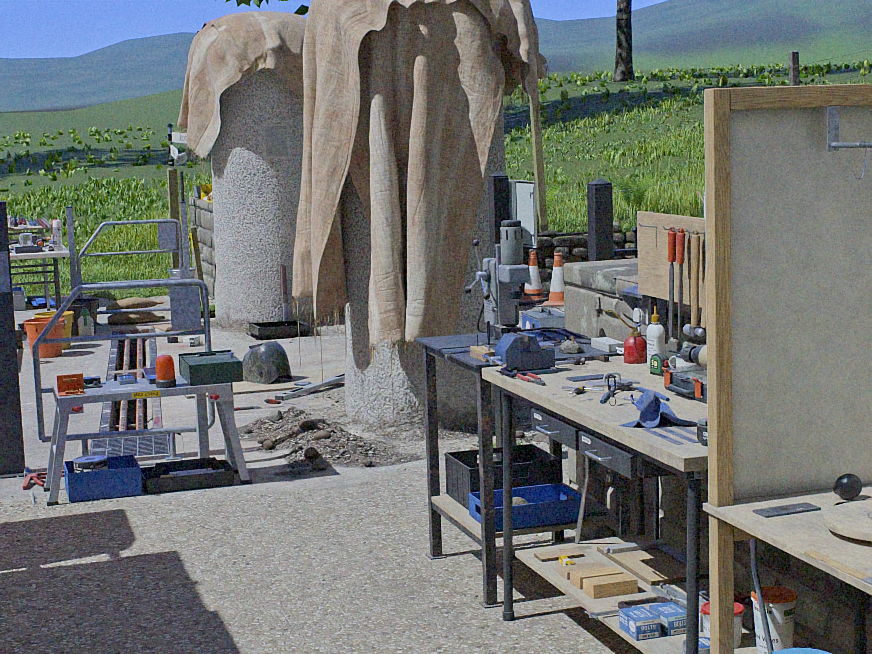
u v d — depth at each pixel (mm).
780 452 3683
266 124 12414
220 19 12477
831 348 3690
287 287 12626
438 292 8019
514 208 14051
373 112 7916
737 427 3639
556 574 4853
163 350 11678
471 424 8296
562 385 4721
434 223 7954
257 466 7612
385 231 7930
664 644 4184
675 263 4887
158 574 5833
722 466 3590
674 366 4997
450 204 8086
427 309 7949
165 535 6386
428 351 5777
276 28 12266
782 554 4601
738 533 3625
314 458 7636
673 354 5218
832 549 3228
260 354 9908
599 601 4571
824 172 3626
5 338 7513
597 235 6180
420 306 7934
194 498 7003
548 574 4856
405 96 7960
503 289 5686
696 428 4017
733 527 3621
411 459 7646
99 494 7028
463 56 7904
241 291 12647
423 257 7918
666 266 4952
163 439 8384
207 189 15520
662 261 4978
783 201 3603
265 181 12475
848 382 3716
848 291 3685
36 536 6442
